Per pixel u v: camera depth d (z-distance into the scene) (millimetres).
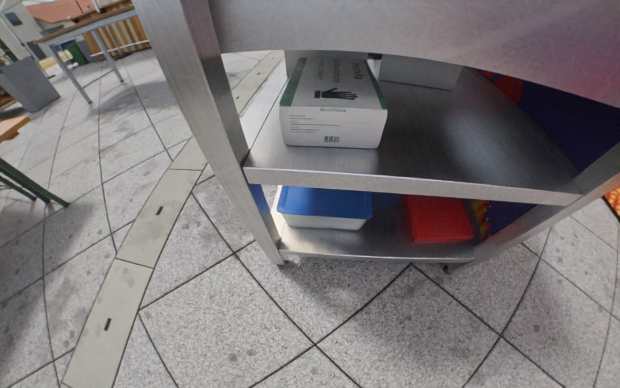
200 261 673
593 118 235
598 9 85
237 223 769
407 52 161
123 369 427
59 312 508
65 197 864
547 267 591
